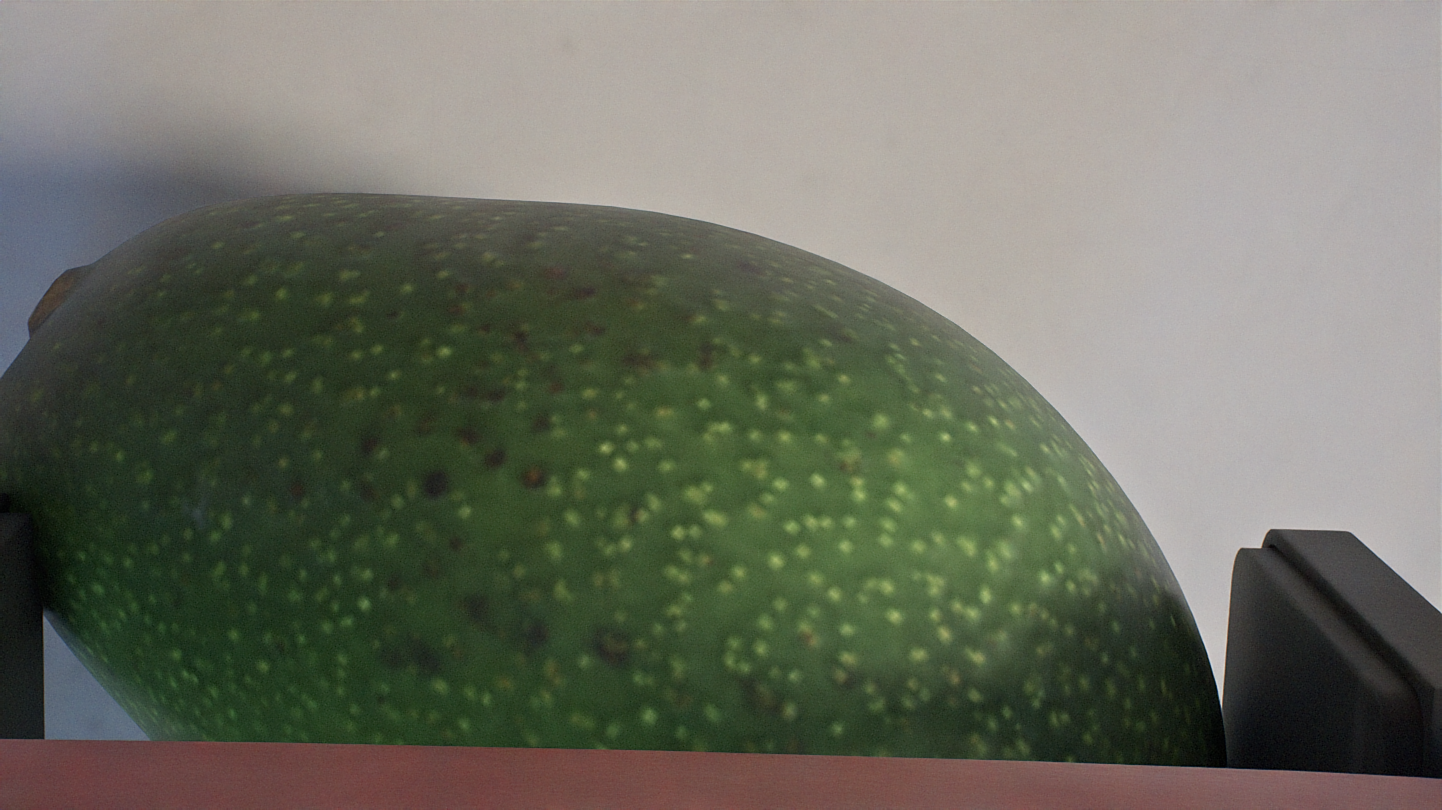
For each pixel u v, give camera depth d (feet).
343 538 0.524
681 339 0.528
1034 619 0.518
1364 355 0.725
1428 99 0.730
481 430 0.521
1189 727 0.546
